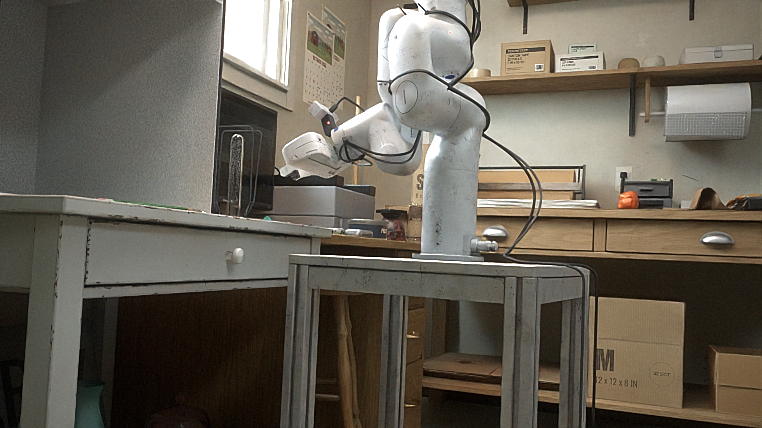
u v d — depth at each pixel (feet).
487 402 10.091
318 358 7.068
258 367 5.136
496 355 10.126
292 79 8.651
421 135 4.453
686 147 9.323
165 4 4.521
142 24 4.586
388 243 6.393
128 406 5.582
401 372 4.365
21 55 4.734
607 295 8.514
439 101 3.401
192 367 5.366
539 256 9.984
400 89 3.474
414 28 3.454
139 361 5.570
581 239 7.486
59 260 2.607
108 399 5.421
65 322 2.642
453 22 3.663
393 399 4.293
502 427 2.811
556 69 9.312
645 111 8.947
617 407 7.232
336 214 7.122
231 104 6.457
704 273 9.131
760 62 8.264
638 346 7.378
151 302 5.565
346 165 4.637
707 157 9.214
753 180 8.984
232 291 5.271
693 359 9.111
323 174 4.622
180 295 5.458
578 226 7.508
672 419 9.124
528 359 2.775
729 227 6.936
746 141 9.047
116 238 2.904
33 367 2.608
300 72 8.951
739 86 8.395
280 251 4.284
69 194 4.734
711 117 8.414
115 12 4.686
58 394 2.617
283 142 8.555
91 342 5.364
